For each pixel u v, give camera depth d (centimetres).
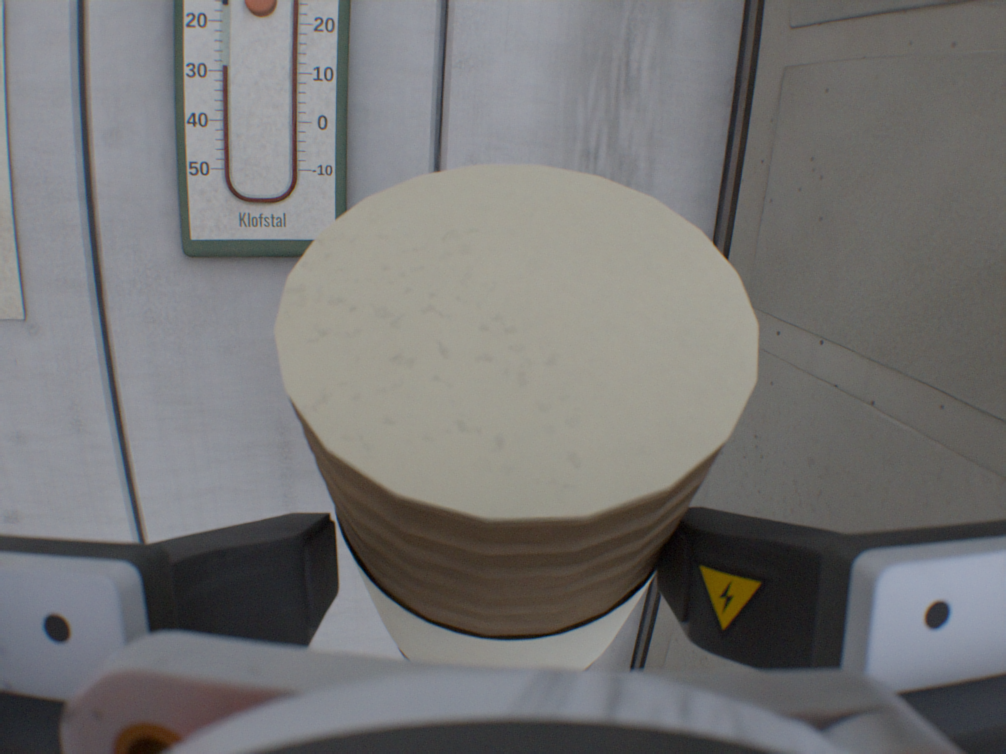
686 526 11.0
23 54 25.7
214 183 29.3
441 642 13.3
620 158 35.9
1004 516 20.5
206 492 36.6
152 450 34.8
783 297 32.7
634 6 32.8
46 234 29.1
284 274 33.4
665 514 9.6
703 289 10.7
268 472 37.2
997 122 19.9
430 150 33.1
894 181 25.0
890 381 26.2
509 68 32.5
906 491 25.1
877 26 25.1
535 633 12.4
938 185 22.8
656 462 8.6
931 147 23.0
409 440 8.7
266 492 37.7
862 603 5.2
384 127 32.0
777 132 32.2
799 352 32.0
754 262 34.9
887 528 26.1
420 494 8.2
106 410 33.2
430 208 11.9
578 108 34.2
